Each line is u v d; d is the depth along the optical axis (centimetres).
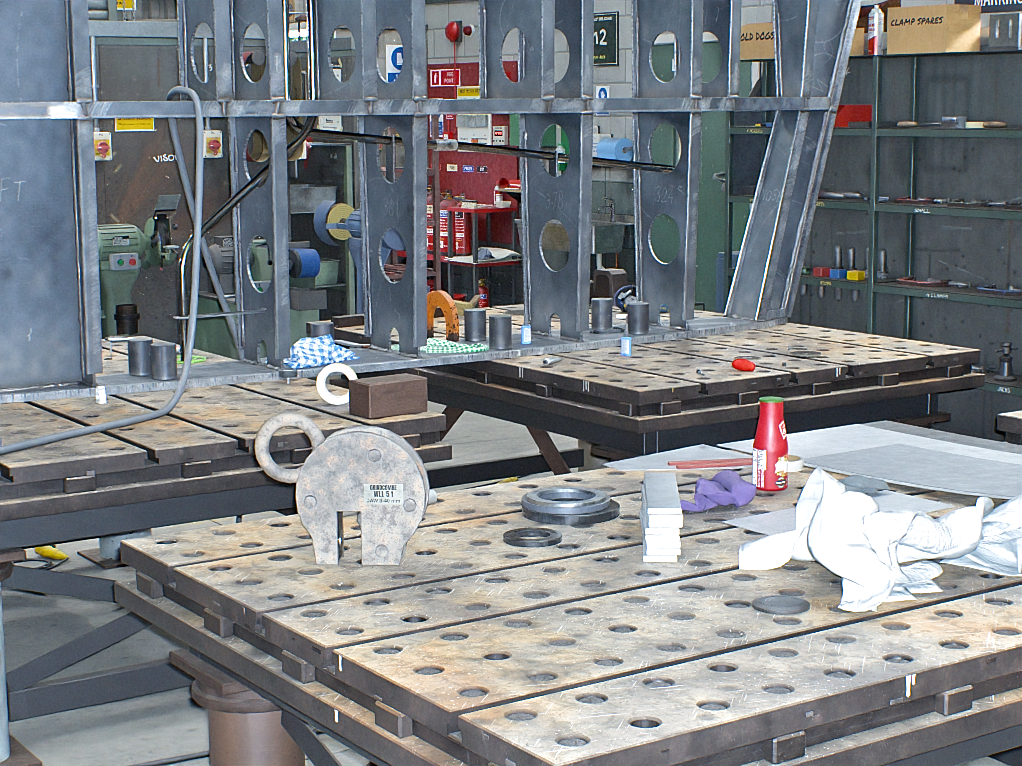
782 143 701.5
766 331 684.3
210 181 895.2
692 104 650.4
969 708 282.7
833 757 265.6
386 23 596.8
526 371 594.4
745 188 869.6
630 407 548.5
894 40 775.3
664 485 365.1
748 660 281.4
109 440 470.8
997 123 749.2
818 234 861.0
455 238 1376.7
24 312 538.3
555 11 631.5
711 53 1139.7
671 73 1174.5
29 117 525.2
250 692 350.7
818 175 707.1
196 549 354.5
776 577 330.3
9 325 536.2
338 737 311.3
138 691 483.4
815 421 601.3
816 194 707.8
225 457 469.1
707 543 357.4
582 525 373.8
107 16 1264.4
